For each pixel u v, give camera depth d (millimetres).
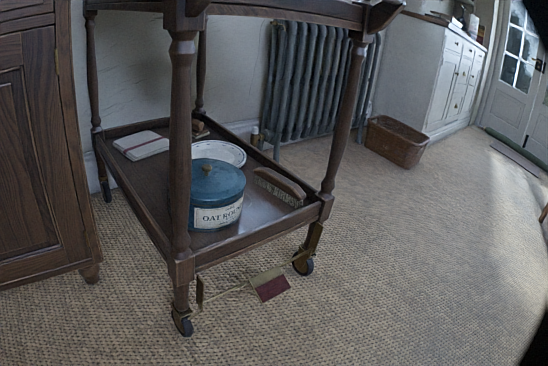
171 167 459
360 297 816
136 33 978
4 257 608
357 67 566
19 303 718
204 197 639
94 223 698
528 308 655
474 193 1341
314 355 664
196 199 636
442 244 1001
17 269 632
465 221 1126
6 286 634
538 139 1889
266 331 729
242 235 630
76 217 662
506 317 654
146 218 667
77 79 952
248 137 1470
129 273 867
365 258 953
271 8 396
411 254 962
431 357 608
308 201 801
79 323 703
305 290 845
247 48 1240
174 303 653
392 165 1531
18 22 407
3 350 583
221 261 628
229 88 1299
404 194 1294
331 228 1081
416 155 1462
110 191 1098
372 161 1550
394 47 1659
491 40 1969
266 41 1269
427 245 1000
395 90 1760
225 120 1374
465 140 2062
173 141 436
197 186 665
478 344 602
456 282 830
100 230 1010
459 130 2269
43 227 629
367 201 1234
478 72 2082
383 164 1532
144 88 1102
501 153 1957
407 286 839
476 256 930
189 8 323
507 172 1635
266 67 1342
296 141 1673
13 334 631
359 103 1586
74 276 833
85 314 730
